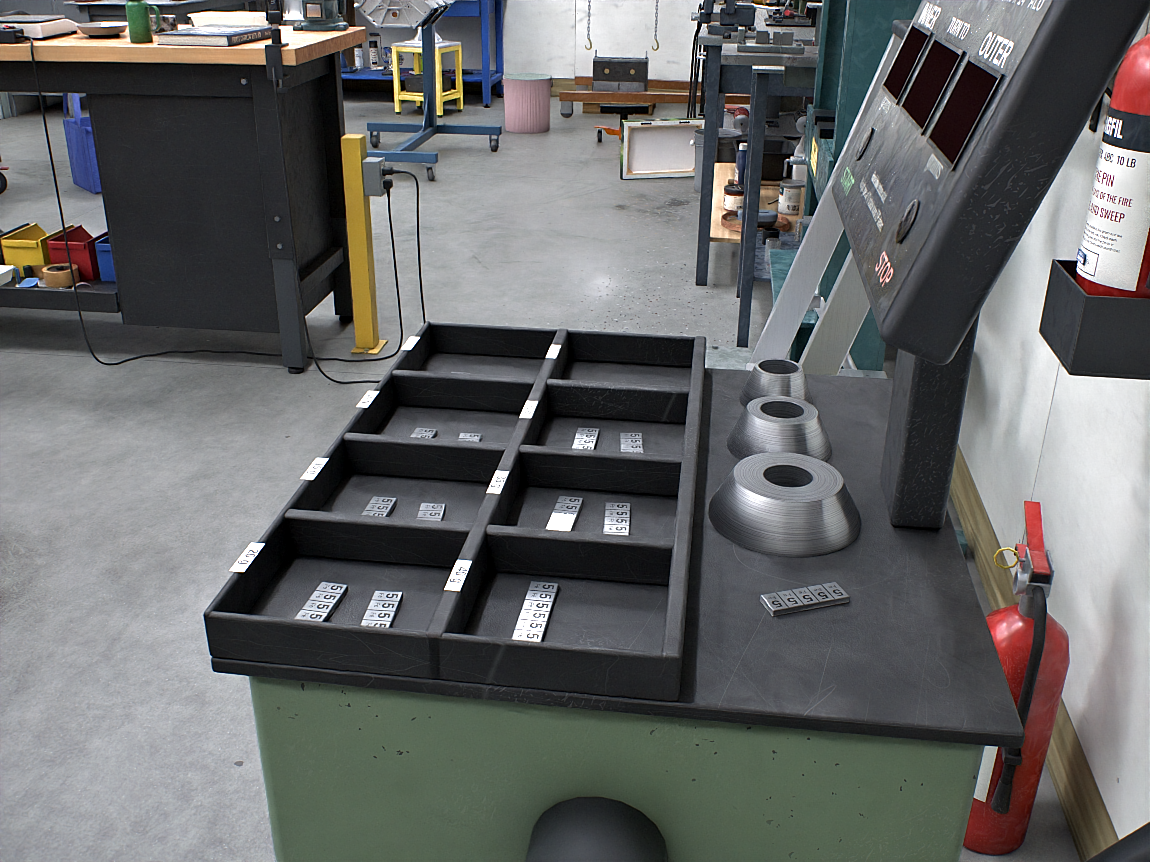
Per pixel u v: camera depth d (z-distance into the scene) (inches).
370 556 30.97
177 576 91.68
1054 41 21.60
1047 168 22.62
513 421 39.77
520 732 27.12
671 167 233.05
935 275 23.85
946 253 23.62
